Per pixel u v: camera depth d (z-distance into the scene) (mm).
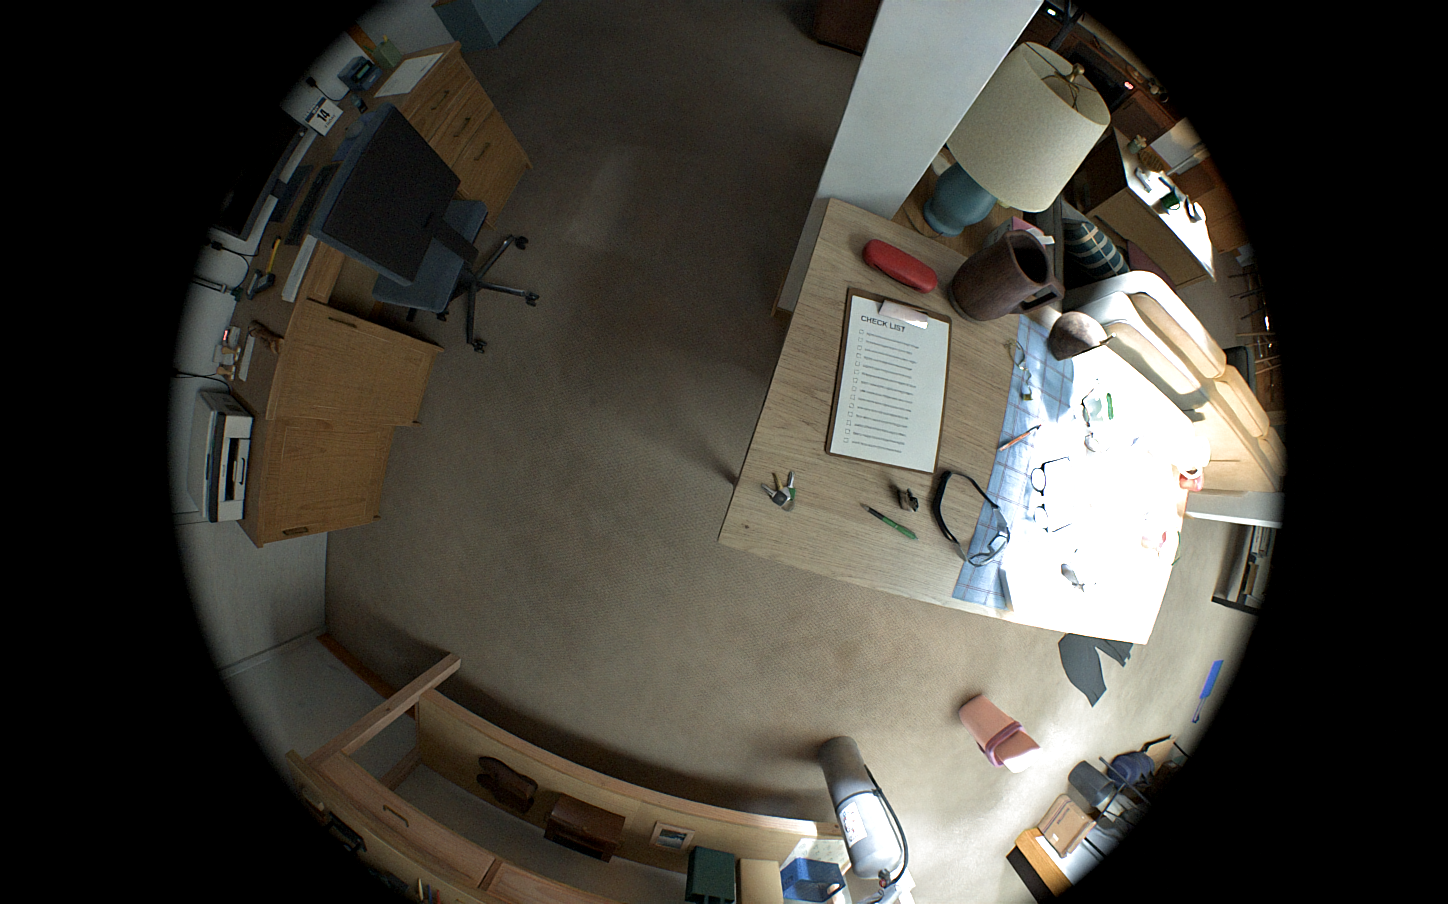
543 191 1354
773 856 955
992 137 396
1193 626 1263
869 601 1292
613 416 1317
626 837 959
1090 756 1239
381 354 986
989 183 460
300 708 790
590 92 1378
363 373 929
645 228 1344
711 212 1346
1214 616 1261
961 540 557
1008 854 1206
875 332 565
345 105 618
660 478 1309
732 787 1259
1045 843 1068
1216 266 1365
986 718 1116
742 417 1317
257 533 644
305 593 1141
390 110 438
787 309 1243
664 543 1301
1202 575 1278
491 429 1316
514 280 1338
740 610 1292
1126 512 556
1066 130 303
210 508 501
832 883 885
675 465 1311
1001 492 559
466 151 958
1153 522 556
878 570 556
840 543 558
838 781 1034
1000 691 1271
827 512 560
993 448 563
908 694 1275
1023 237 405
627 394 1320
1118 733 1242
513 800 905
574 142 1364
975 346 569
